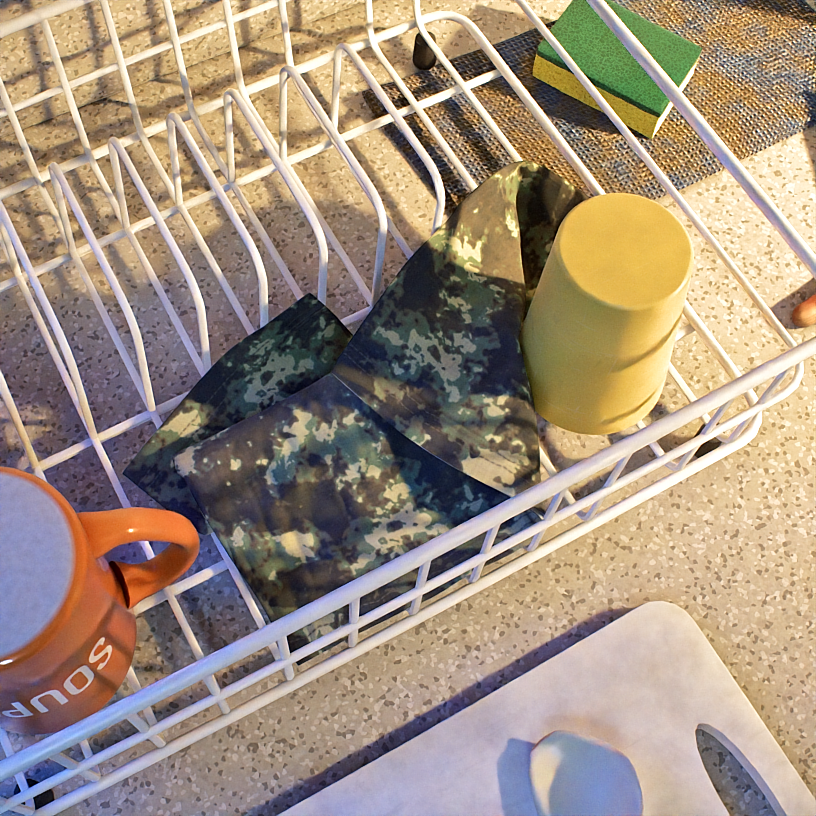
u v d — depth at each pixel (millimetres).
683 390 577
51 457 557
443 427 539
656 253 490
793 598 556
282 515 536
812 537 570
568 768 505
